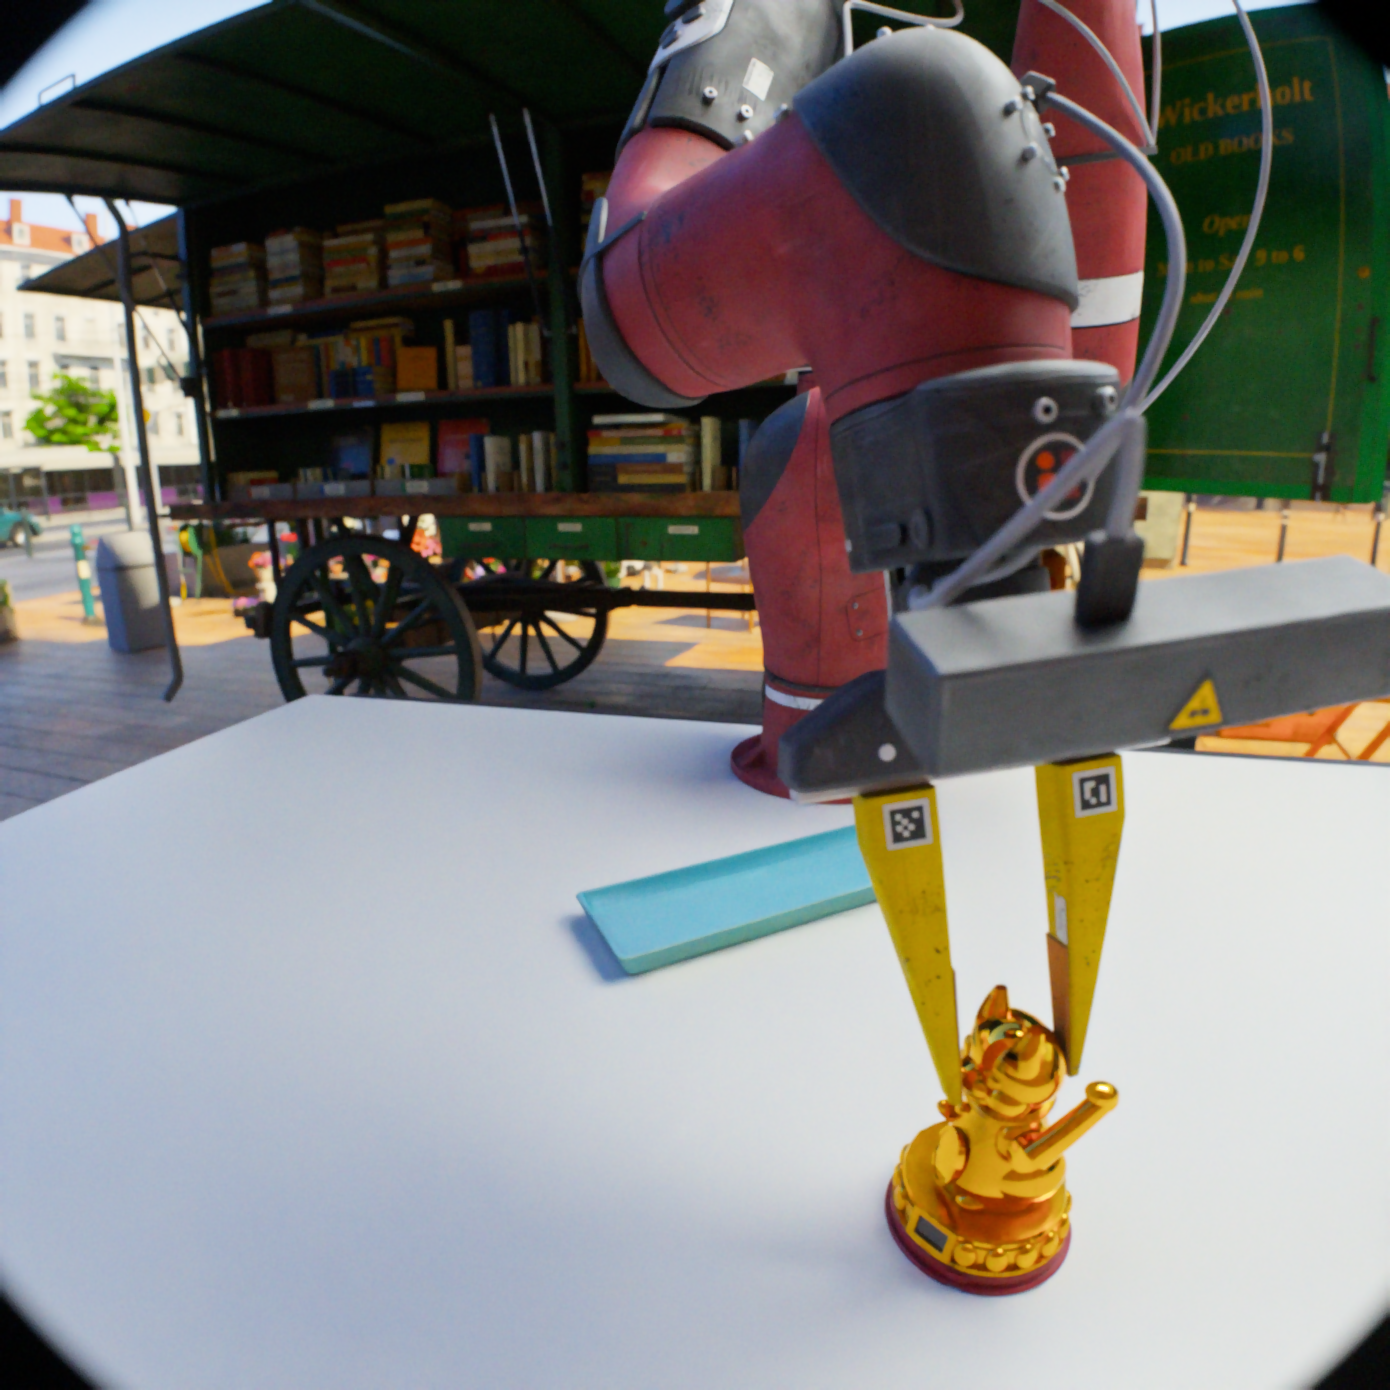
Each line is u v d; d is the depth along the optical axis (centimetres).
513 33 160.5
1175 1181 33.4
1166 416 217.3
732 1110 39.2
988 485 21.3
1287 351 187.6
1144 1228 31.2
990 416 20.9
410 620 294.7
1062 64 44.0
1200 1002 45.7
